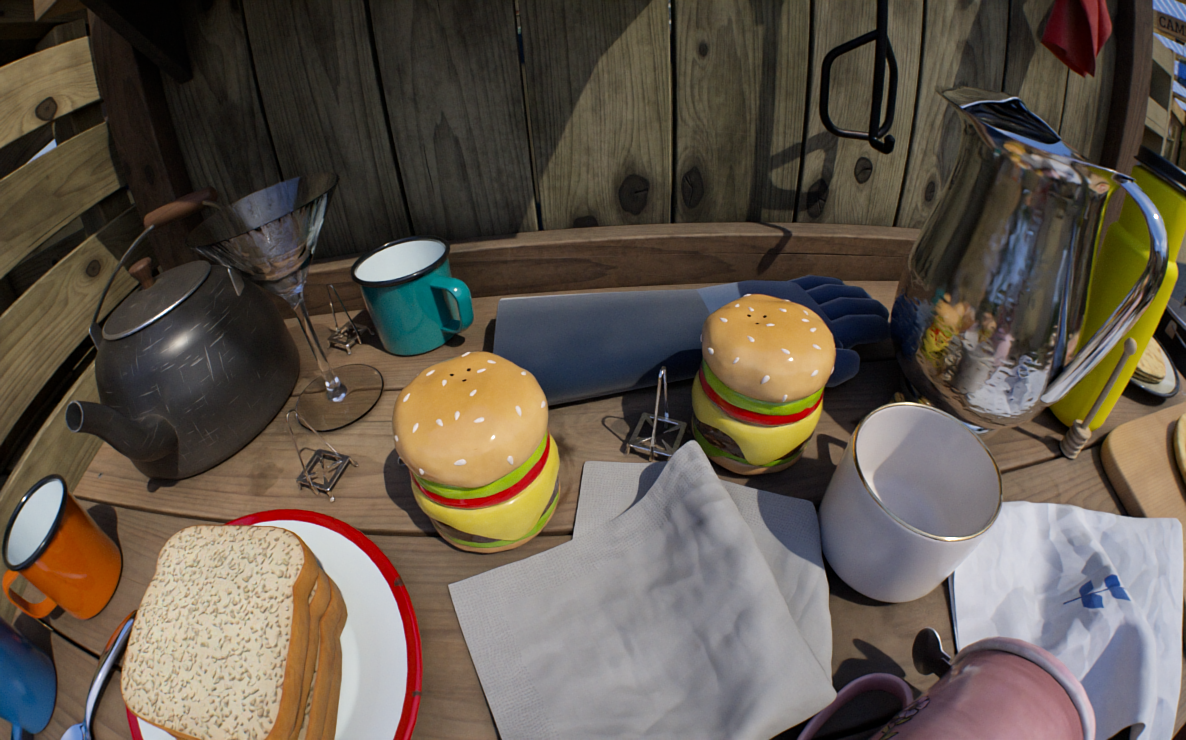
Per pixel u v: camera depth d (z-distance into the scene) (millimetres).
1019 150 159
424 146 396
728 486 266
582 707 176
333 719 168
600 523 261
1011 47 285
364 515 274
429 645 211
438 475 203
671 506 245
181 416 273
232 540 192
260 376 326
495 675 196
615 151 404
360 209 431
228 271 308
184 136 355
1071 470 234
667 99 372
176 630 151
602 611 214
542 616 218
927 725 105
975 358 219
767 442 249
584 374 321
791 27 321
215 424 294
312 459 298
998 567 194
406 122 380
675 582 213
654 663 188
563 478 290
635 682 184
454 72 354
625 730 163
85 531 200
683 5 317
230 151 375
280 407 351
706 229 432
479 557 251
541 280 454
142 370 253
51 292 289
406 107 371
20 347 249
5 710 85
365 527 268
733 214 441
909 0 284
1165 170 121
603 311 361
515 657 202
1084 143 330
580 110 380
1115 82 257
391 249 405
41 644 162
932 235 240
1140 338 181
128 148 322
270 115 358
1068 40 219
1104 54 241
